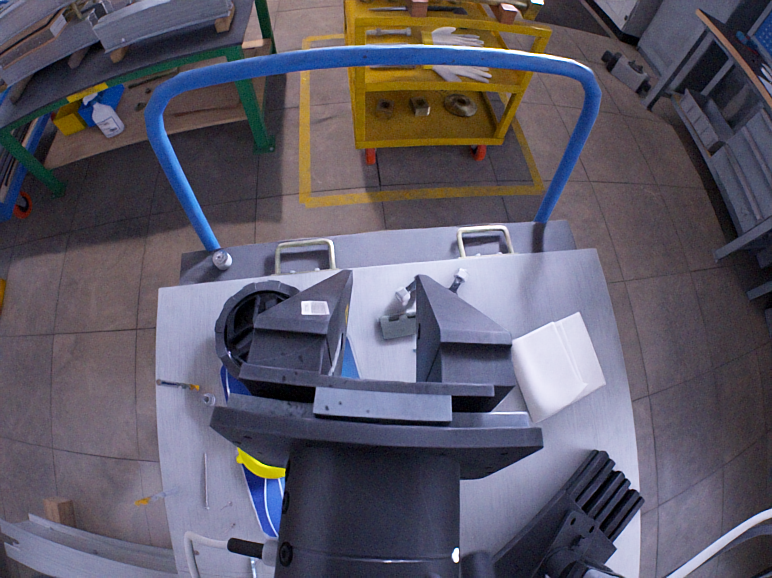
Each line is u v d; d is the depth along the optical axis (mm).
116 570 655
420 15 769
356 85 997
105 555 729
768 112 868
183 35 939
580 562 347
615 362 595
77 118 1239
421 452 99
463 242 685
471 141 1300
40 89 889
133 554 798
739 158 1133
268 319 118
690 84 1659
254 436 99
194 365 567
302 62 386
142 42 939
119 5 1078
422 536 85
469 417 104
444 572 82
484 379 110
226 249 663
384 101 1315
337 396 102
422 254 674
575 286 642
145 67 896
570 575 340
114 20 772
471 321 128
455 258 674
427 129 1321
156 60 894
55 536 735
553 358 590
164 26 883
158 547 848
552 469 530
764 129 924
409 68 1058
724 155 1230
